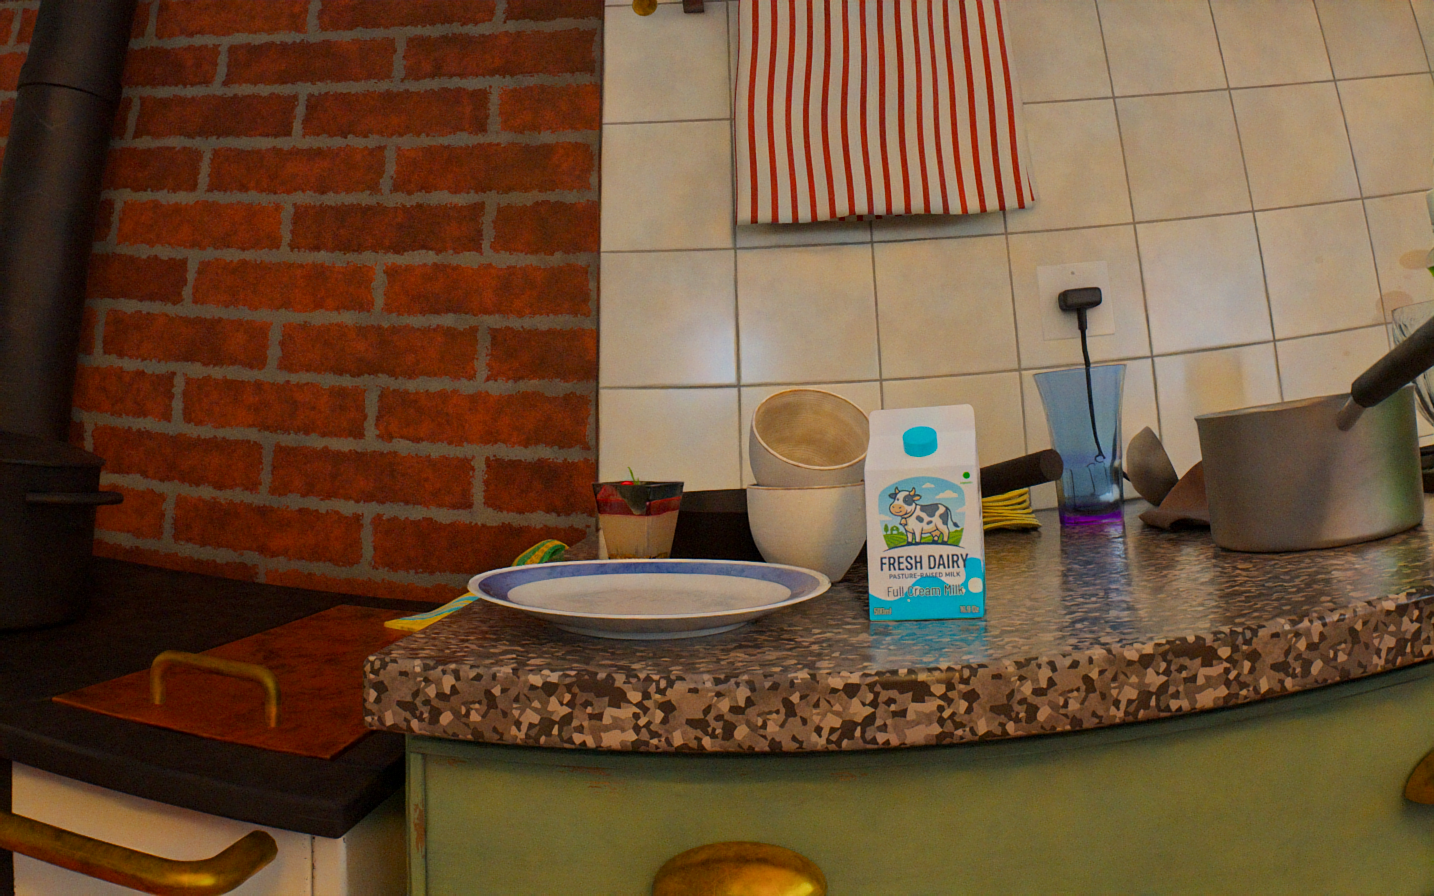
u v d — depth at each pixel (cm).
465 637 42.2
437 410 98.2
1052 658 34.7
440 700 35.9
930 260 102.1
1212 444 55.1
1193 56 108.4
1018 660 34.9
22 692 42.7
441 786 37.4
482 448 96.1
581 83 112.5
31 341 89.7
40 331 90.8
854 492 58.3
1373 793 32.2
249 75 117.0
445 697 36.0
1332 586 37.6
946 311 99.6
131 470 97.1
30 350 89.3
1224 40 108.8
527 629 44.8
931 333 98.8
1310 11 109.0
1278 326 94.3
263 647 62.5
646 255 105.3
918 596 45.1
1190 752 34.8
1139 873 32.6
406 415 98.1
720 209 106.7
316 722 46.7
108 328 104.5
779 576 51.9
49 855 29.4
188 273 106.7
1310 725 34.3
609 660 38.7
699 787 36.7
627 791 36.9
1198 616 37.4
